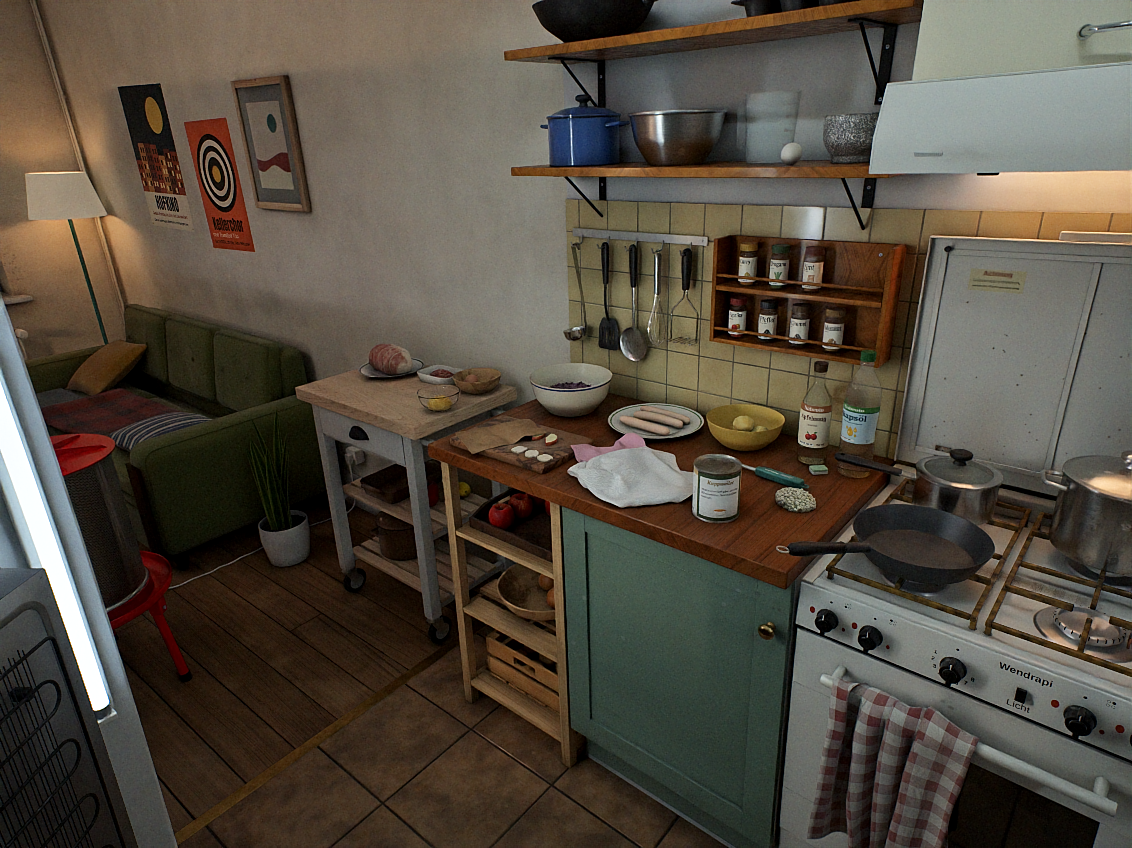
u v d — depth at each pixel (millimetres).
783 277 1796
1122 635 1227
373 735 2248
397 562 2813
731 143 1845
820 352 1784
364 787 2076
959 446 1680
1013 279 1519
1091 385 1488
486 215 2473
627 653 1806
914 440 1737
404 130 2605
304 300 3398
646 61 1926
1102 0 1098
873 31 1574
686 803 1923
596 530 1731
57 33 4171
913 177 1607
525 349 2551
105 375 3987
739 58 1770
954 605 1347
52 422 3562
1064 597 1362
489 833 1924
